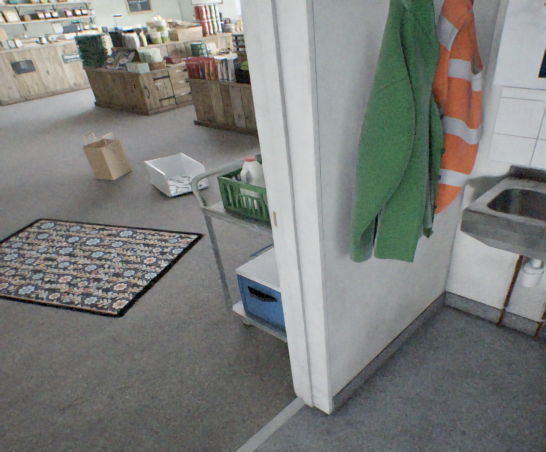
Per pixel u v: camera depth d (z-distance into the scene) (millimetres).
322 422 1665
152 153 4541
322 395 1637
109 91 6239
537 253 1415
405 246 1125
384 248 1148
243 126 4940
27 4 8534
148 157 4440
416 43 884
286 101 954
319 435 1618
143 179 3929
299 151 1013
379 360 1840
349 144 1075
